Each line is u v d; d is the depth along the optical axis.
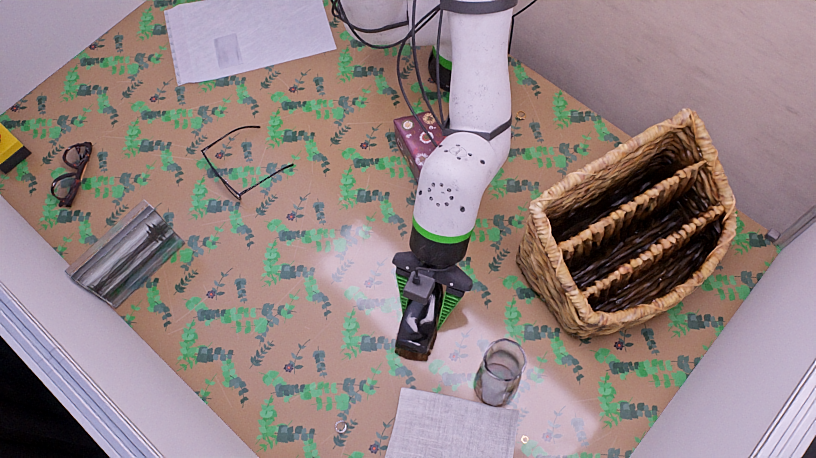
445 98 1.496
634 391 1.243
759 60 1.228
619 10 1.377
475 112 1.104
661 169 1.325
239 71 1.536
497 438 1.216
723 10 1.203
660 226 1.342
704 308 1.299
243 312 1.321
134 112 1.504
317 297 1.328
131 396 0.776
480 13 1.010
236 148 1.462
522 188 1.407
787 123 1.290
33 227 1.403
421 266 1.198
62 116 1.505
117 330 1.133
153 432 0.712
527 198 1.398
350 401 1.250
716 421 0.824
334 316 1.313
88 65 1.556
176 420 0.875
